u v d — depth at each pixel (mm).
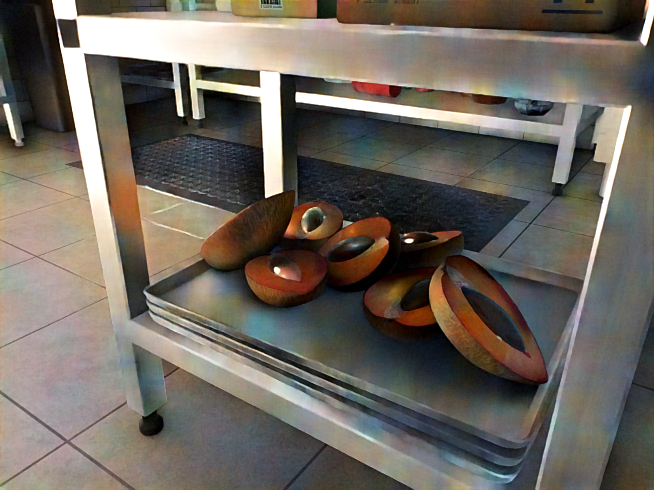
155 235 1413
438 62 344
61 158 2059
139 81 2648
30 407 826
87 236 1404
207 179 1822
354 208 1583
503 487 453
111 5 2833
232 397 849
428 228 1446
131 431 782
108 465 726
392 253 612
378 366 545
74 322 1039
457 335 495
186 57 468
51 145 2232
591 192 1749
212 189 1720
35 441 763
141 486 695
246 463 730
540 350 538
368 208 1581
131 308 678
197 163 1991
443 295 496
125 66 2799
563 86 308
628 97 292
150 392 741
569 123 1616
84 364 922
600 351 349
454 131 2516
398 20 396
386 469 503
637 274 320
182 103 2534
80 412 817
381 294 585
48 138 2338
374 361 552
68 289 1154
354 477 711
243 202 1624
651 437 779
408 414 486
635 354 337
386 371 538
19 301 1107
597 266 332
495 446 471
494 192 1742
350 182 1795
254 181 1799
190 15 551
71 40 551
